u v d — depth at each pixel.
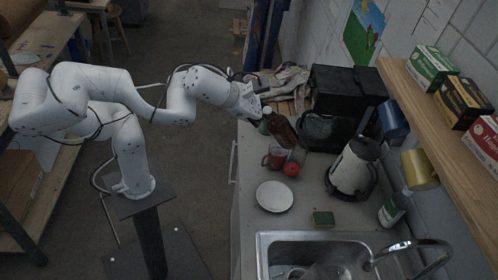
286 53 3.352
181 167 2.381
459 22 0.945
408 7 1.207
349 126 1.314
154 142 2.521
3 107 1.379
